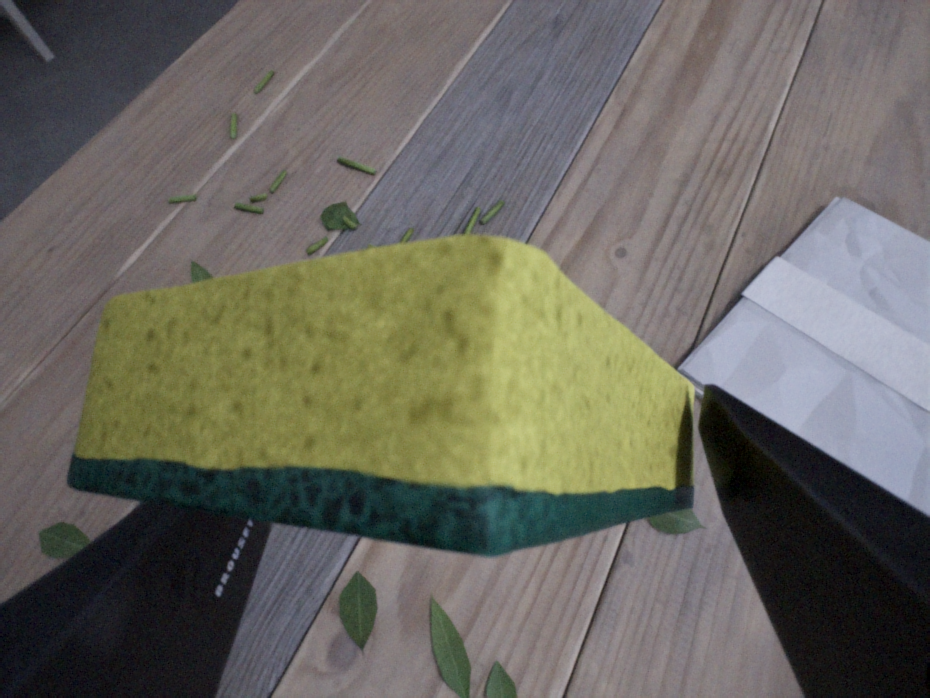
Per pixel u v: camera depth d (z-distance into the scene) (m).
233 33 0.595
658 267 0.418
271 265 0.446
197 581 0.081
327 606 0.326
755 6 0.551
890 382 0.351
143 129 0.534
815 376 0.357
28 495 0.372
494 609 0.319
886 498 0.066
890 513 0.064
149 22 2.193
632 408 0.073
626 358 0.067
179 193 0.491
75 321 0.436
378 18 0.589
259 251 0.454
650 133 0.483
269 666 0.314
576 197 0.456
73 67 2.093
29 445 0.389
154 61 2.074
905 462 0.328
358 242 0.451
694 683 0.296
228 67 0.569
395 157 0.494
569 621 0.313
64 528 0.356
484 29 0.567
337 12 0.599
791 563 0.074
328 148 0.504
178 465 0.053
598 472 0.054
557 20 0.565
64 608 0.064
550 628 0.312
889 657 0.059
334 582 0.336
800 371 0.359
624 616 0.312
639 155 0.472
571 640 0.309
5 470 0.381
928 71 0.492
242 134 0.521
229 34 0.595
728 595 0.314
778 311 0.379
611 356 0.060
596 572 0.324
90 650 0.063
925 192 0.432
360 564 0.336
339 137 0.509
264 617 0.326
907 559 0.058
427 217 0.458
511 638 0.312
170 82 0.564
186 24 2.169
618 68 0.524
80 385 0.408
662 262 0.420
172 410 0.056
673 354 0.384
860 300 0.380
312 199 0.476
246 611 0.328
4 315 0.443
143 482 0.056
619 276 0.417
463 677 0.303
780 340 0.370
